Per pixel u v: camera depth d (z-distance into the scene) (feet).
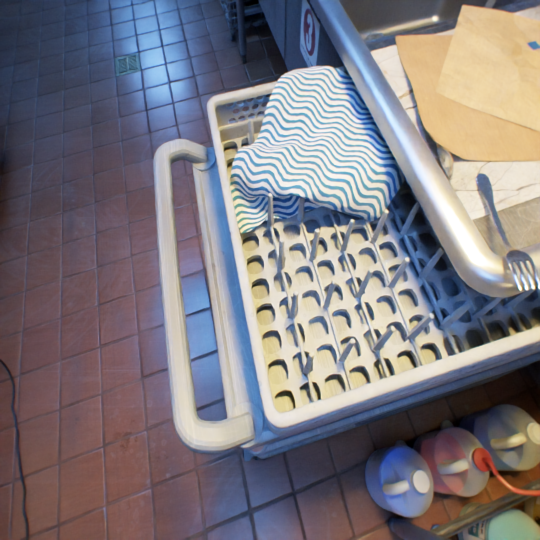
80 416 3.942
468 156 1.596
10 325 4.432
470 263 1.281
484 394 3.934
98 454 3.769
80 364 4.194
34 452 3.792
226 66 6.540
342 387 1.589
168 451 3.765
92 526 3.491
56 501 3.590
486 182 1.517
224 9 6.911
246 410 1.538
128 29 7.129
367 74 1.733
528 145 1.630
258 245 1.923
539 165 1.583
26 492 3.631
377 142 1.808
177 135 5.799
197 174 2.135
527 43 1.947
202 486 3.617
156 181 1.911
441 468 3.019
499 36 1.979
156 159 1.980
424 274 1.704
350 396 1.246
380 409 2.433
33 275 4.733
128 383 4.090
